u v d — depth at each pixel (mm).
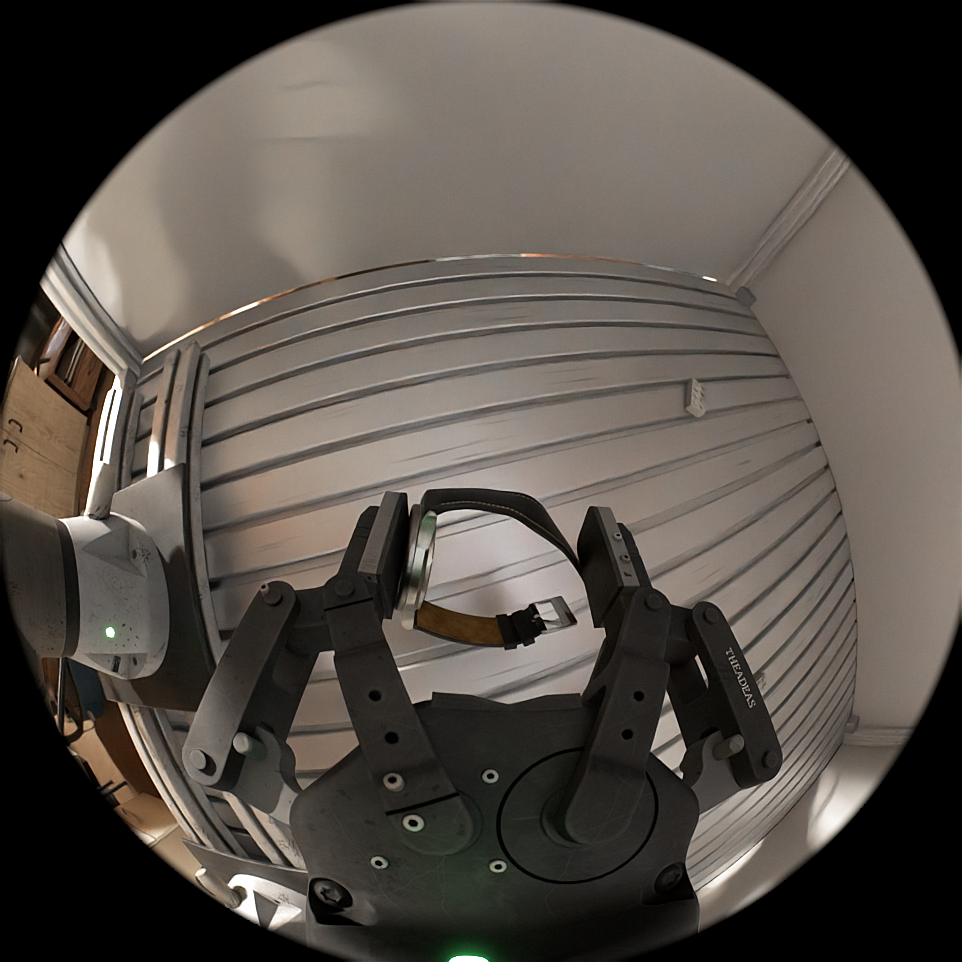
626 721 51
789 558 289
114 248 93
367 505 242
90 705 350
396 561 103
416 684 211
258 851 118
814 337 318
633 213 294
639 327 339
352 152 163
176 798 93
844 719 234
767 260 334
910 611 162
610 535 103
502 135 181
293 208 195
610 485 288
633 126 163
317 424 253
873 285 154
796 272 294
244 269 231
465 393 278
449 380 280
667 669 60
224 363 257
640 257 377
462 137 178
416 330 291
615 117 155
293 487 236
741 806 187
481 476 260
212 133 69
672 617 83
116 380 201
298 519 230
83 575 80
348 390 265
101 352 161
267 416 249
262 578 224
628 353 331
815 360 333
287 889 80
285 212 195
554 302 327
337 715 194
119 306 154
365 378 270
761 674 235
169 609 151
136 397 216
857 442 288
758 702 53
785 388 378
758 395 352
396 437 259
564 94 132
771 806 182
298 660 77
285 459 249
